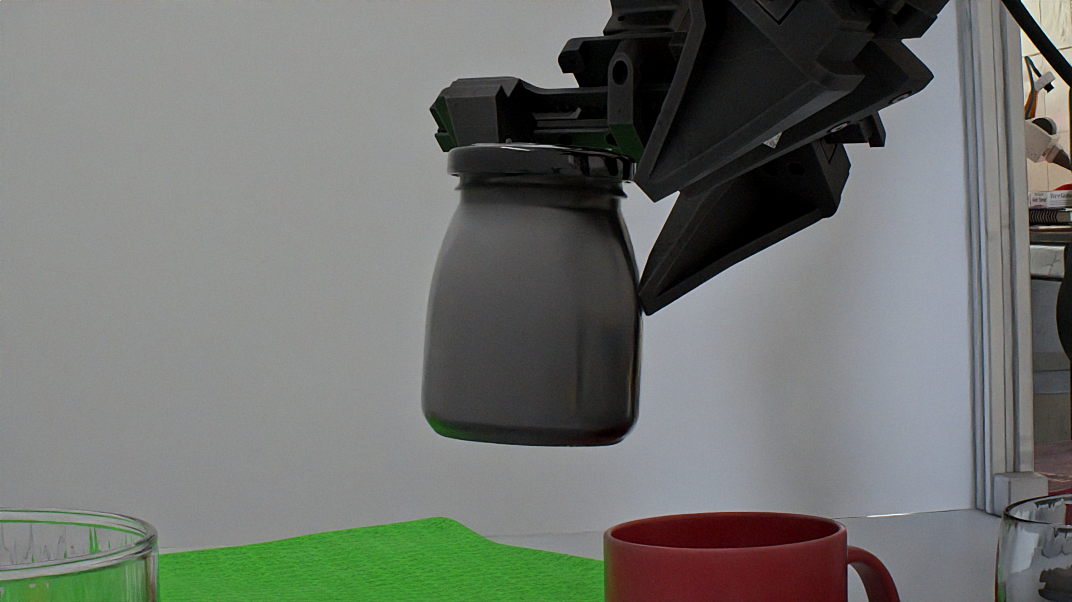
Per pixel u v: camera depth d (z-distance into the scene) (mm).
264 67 1284
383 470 1278
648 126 712
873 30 587
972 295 1285
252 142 1283
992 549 1130
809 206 686
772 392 1282
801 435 1282
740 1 564
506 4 1287
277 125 1283
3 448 1276
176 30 1284
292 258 1281
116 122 1282
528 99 737
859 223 1286
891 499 1281
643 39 708
